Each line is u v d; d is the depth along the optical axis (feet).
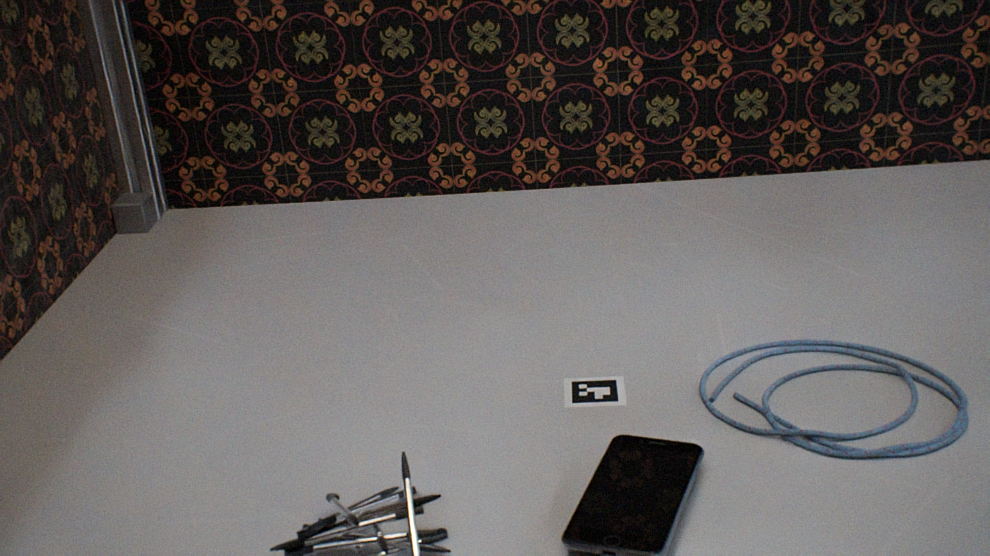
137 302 4.069
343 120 4.732
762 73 4.589
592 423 3.120
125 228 4.669
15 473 3.129
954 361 3.283
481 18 4.554
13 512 2.965
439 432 3.137
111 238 4.643
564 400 3.238
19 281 3.880
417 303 3.890
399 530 2.756
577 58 4.596
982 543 2.576
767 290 3.776
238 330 3.806
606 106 4.662
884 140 4.670
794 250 4.046
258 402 3.364
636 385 3.285
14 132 3.913
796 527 2.660
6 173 3.840
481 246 4.297
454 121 4.712
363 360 3.548
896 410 3.075
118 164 4.709
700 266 3.986
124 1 4.573
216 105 4.734
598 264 4.067
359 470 3.001
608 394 3.250
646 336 3.550
